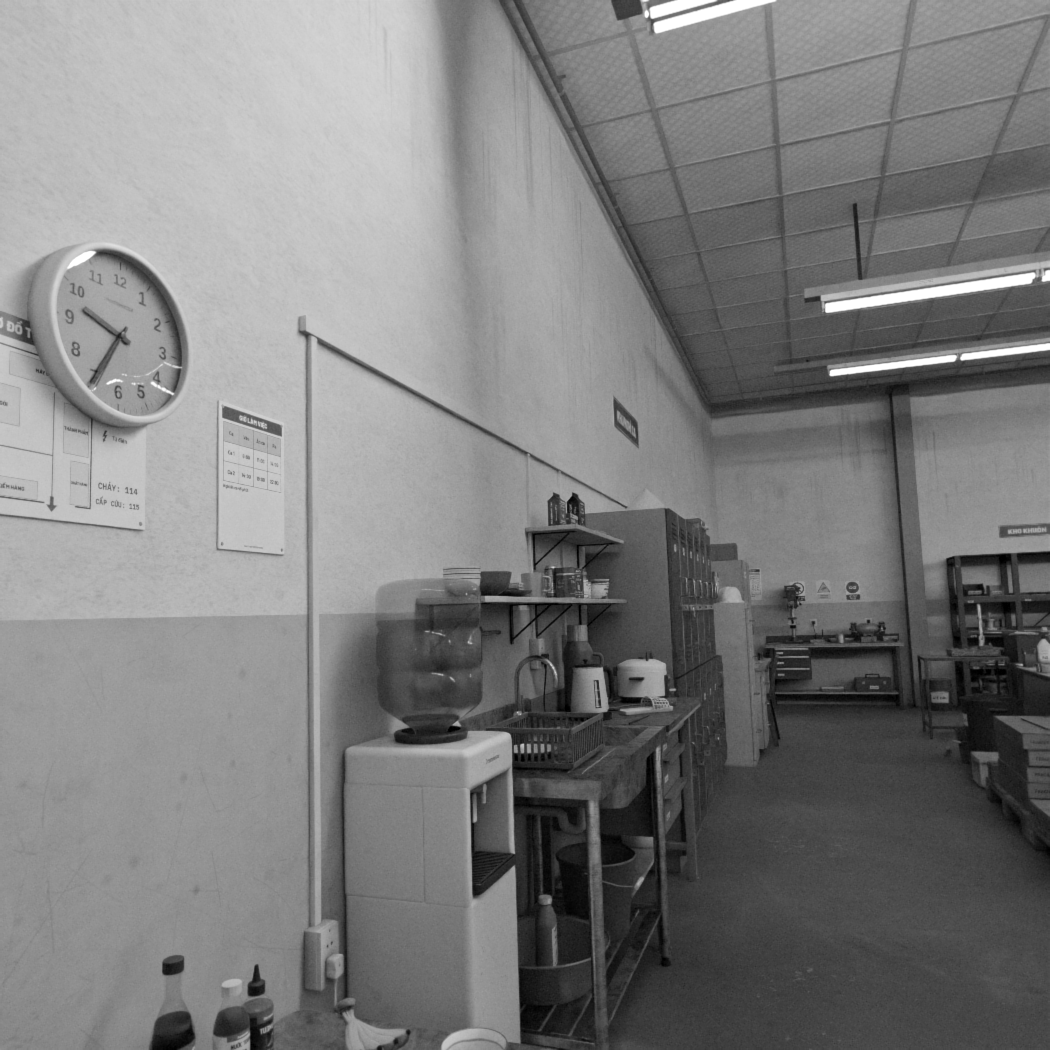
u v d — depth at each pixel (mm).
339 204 2073
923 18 3598
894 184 5023
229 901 1533
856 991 2652
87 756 1254
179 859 1421
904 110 4270
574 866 2654
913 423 10178
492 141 3220
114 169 1378
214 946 1489
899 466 9918
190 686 1472
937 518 9999
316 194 1973
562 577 3278
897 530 10142
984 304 7115
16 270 1190
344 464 2019
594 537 3643
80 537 1267
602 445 4719
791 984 2716
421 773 1844
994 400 9889
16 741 1145
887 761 6462
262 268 1751
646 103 4141
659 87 4021
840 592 10311
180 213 1522
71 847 1218
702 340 7838
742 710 6455
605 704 3209
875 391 10360
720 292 6658
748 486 10804
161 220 1475
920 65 3916
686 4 2561
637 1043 2376
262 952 1614
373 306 2210
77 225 1298
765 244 5797
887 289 5081
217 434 1582
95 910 1251
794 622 10035
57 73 1280
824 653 10317
